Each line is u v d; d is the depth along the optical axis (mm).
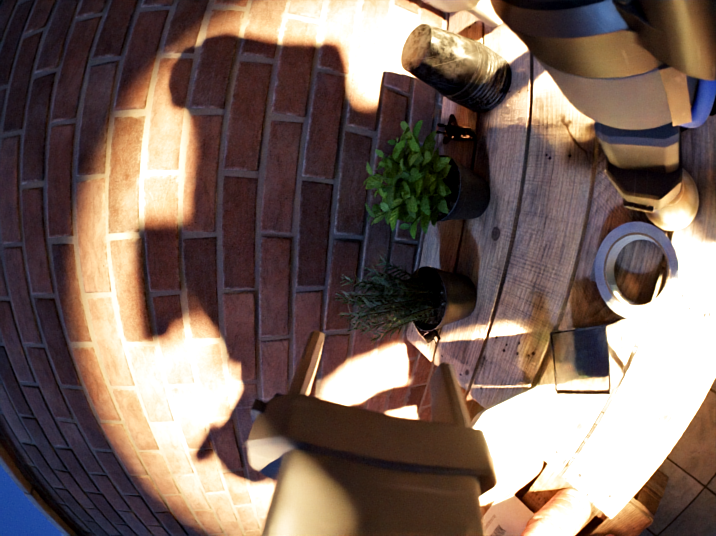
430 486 90
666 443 174
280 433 95
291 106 443
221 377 571
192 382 544
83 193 333
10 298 295
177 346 506
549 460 338
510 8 58
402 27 451
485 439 111
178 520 664
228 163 437
